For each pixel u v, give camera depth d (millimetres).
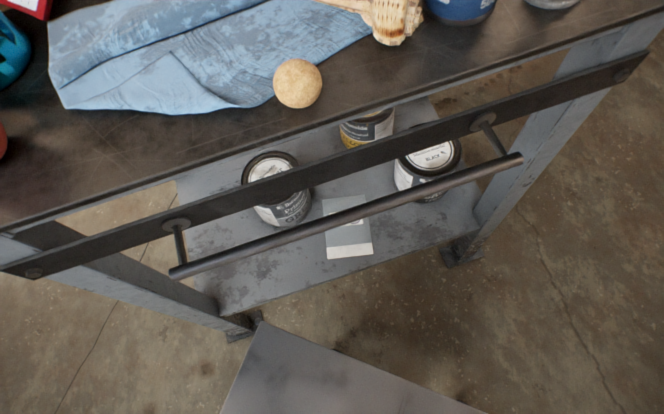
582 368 1060
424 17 368
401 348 1136
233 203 455
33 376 1235
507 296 1156
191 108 350
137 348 1229
